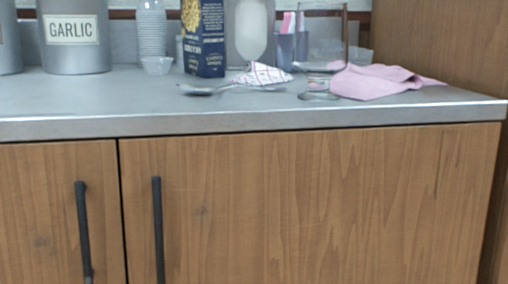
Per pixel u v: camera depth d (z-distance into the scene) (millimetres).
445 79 986
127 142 659
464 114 759
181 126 668
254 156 704
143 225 698
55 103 711
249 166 707
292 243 759
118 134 652
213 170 697
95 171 661
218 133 694
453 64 959
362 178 753
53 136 635
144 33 1063
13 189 644
